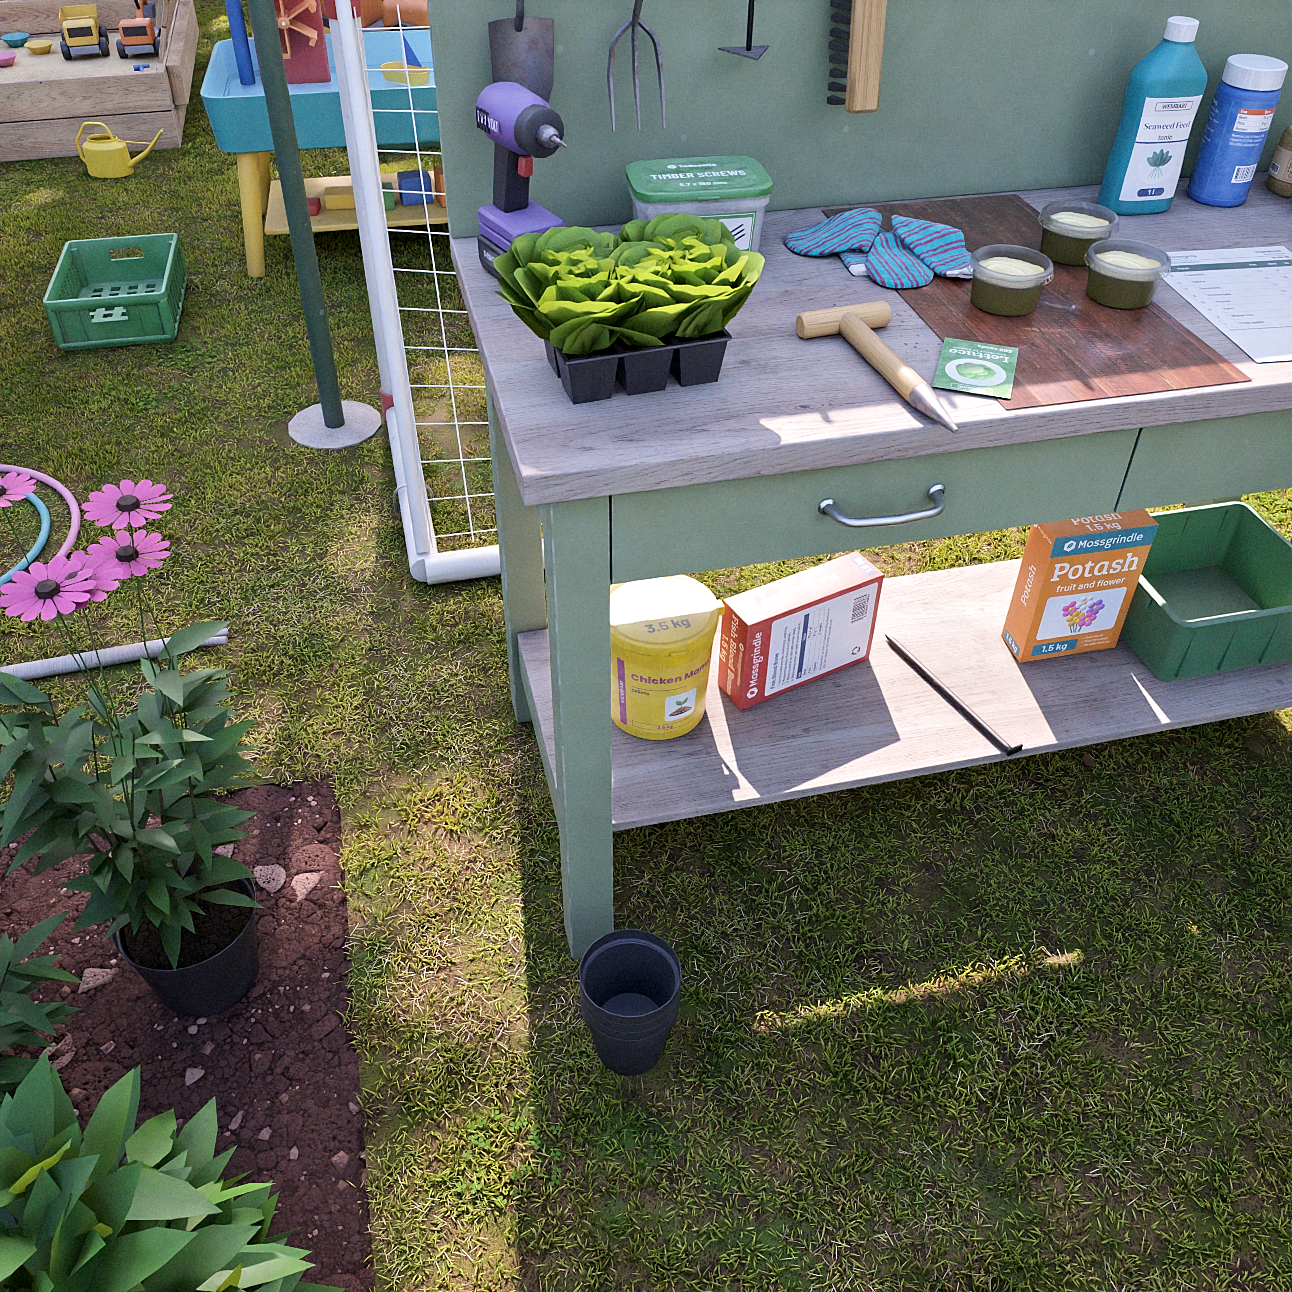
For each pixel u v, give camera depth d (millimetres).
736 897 1813
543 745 1802
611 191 1588
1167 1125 1544
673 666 1677
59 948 1749
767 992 1696
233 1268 983
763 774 1731
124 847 1447
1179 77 1544
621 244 1237
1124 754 2045
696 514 1269
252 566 2421
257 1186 1007
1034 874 1858
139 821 1561
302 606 2336
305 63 3501
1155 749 2054
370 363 3064
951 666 1910
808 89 1563
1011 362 1325
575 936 1697
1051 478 1355
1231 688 1877
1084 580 1828
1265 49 1677
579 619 1323
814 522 1314
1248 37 1660
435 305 3337
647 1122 1549
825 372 1313
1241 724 2104
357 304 3337
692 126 1558
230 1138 1530
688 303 1177
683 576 1764
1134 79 1567
